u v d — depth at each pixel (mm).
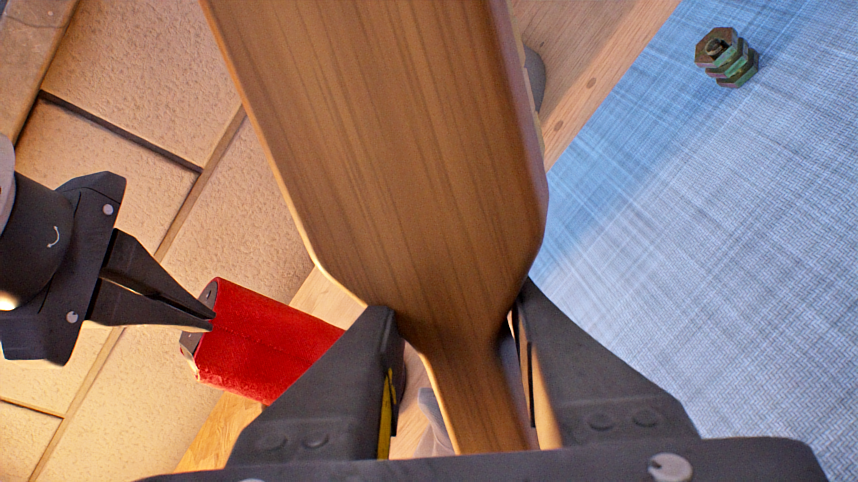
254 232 770
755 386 268
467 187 144
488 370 171
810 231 277
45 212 294
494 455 94
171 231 750
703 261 317
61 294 307
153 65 651
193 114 685
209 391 874
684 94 377
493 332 165
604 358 128
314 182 152
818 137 293
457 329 166
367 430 119
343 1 128
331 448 109
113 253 341
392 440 478
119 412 857
